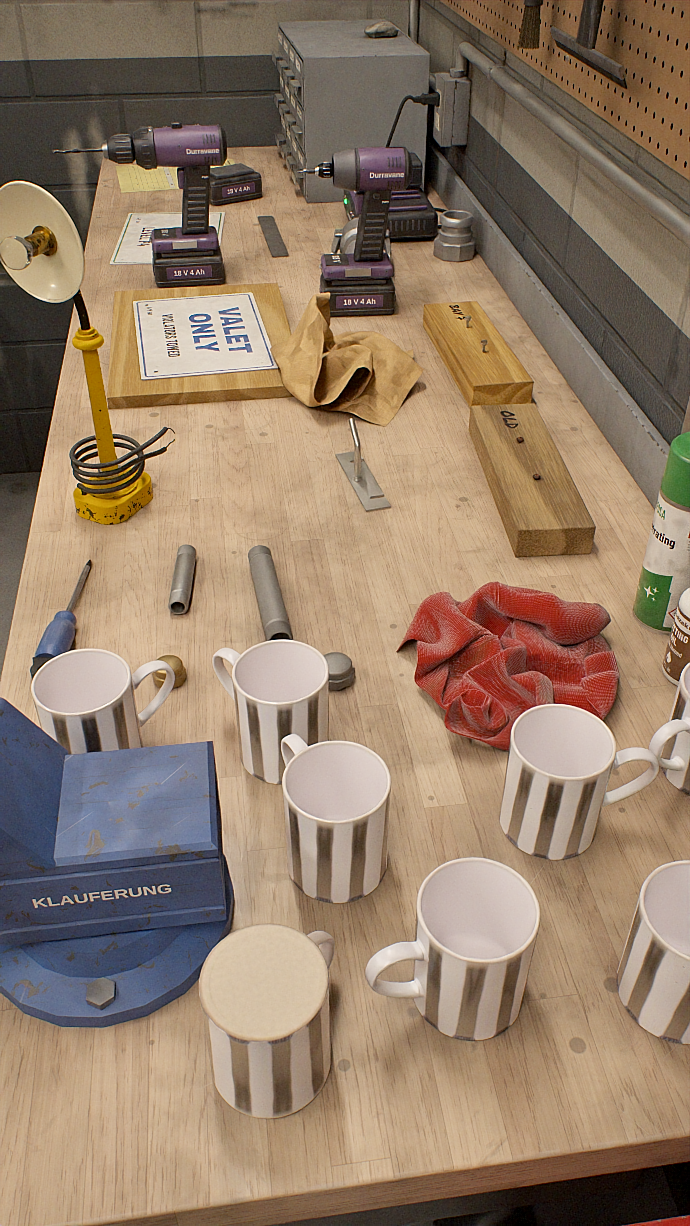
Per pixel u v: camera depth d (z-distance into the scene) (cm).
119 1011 69.3
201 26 235.8
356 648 101.5
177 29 235.5
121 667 85.8
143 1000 69.9
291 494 124.3
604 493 124.8
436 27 216.8
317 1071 64.5
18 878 65.7
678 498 94.2
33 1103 65.8
